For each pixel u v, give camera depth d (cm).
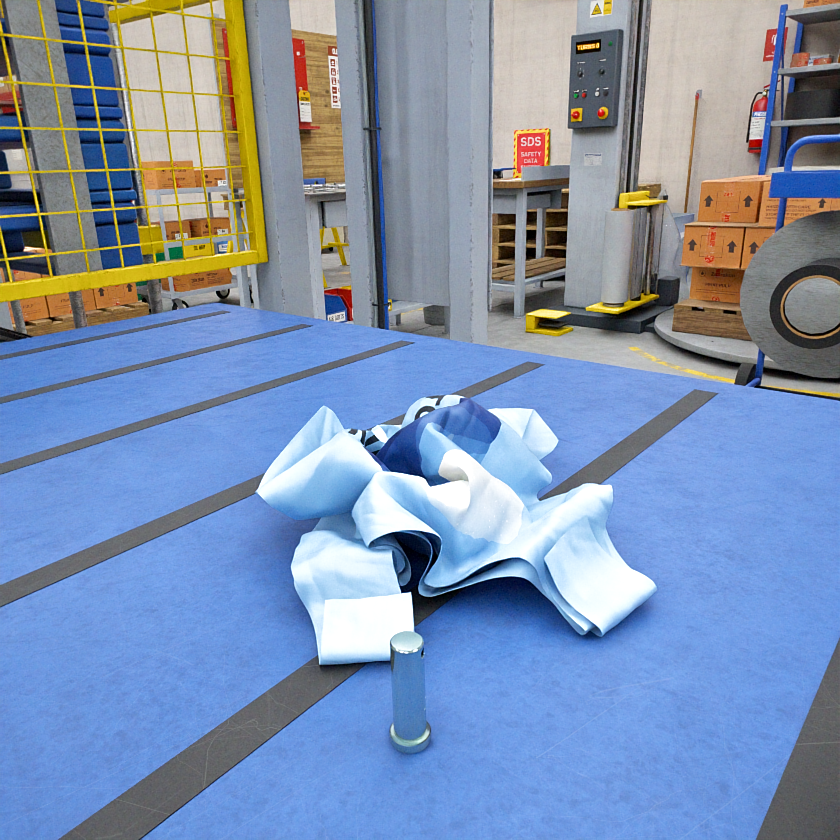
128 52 1069.3
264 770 29.4
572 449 60.6
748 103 578.4
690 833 26.2
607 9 391.4
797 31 540.2
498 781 28.6
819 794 27.6
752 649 35.7
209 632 38.2
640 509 50.0
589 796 27.8
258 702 33.1
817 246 257.3
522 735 30.8
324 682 34.2
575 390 75.8
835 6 482.1
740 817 26.8
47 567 44.9
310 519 50.0
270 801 28.0
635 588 38.2
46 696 34.0
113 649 37.1
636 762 29.3
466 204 118.7
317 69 374.8
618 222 391.6
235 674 35.0
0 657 36.8
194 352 95.7
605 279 405.4
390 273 139.9
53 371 88.7
